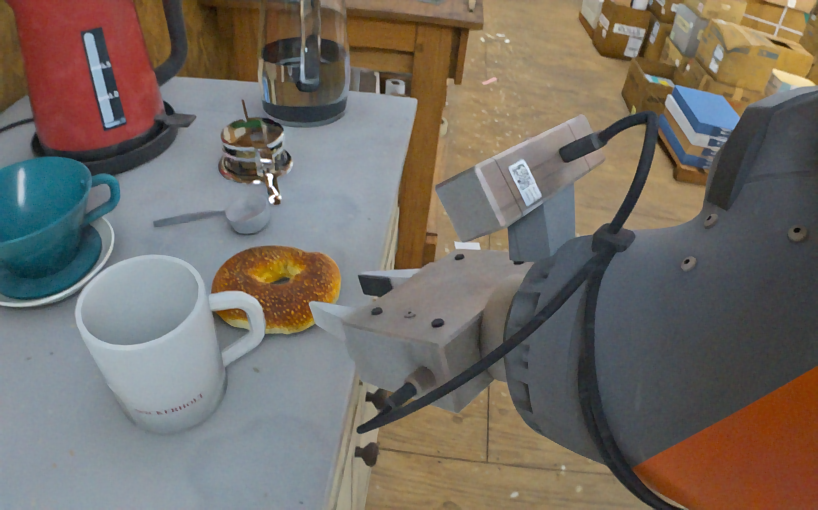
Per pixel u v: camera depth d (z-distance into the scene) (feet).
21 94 2.308
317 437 1.155
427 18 3.926
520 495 4.074
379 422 0.684
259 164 1.822
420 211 5.296
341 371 1.294
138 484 1.023
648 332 0.556
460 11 4.082
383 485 4.069
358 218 1.744
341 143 2.093
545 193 0.683
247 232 1.600
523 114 9.126
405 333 0.833
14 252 1.187
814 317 0.412
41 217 1.458
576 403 0.628
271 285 1.359
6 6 2.063
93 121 1.705
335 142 2.095
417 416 4.570
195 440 1.117
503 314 0.803
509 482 4.156
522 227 0.736
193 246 1.583
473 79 10.100
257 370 1.273
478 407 4.682
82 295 0.989
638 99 9.254
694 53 9.890
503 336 0.783
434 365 0.798
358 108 2.332
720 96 8.303
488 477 4.180
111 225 1.626
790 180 0.486
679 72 9.616
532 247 0.743
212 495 1.028
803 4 10.059
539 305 0.685
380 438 4.382
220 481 1.053
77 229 1.337
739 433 0.458
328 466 1.105
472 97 9.457
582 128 0.777
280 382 1.254
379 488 4.047
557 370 0.644
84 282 1.344
